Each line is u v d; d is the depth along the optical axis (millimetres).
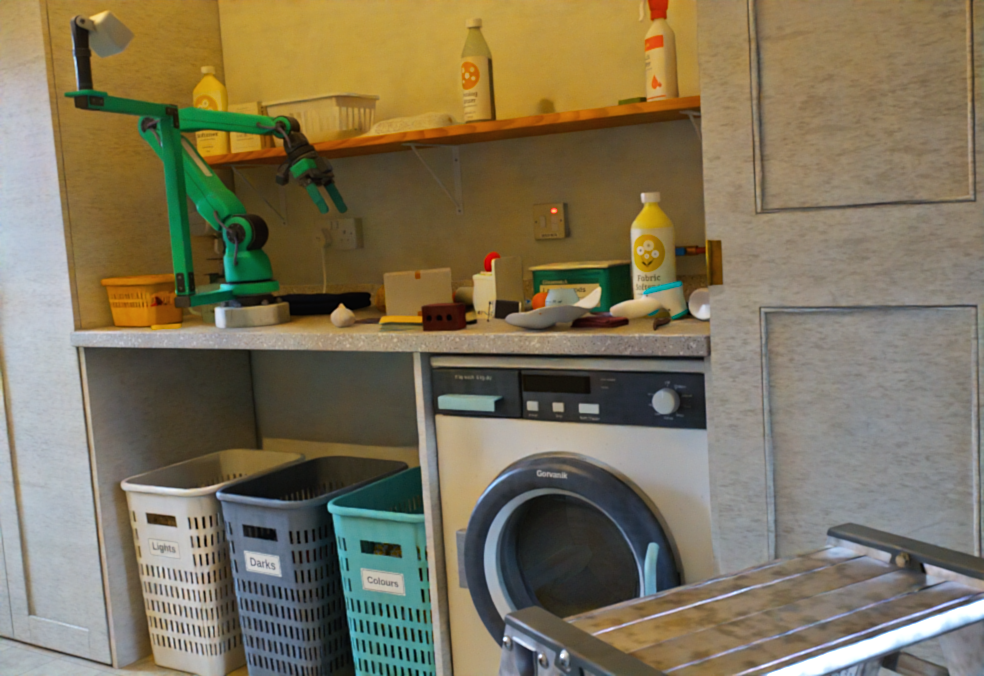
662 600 1008
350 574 2436
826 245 1688
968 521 1633
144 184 2948
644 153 2500
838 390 1714
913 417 1657
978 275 1574
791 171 1710
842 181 1670
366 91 2913
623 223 2551
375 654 2442
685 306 2080
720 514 1842
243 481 2728
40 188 2770
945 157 1586
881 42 1613
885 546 1072
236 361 3206
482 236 2771
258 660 2656
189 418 3058
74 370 2790
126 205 2899
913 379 1650
